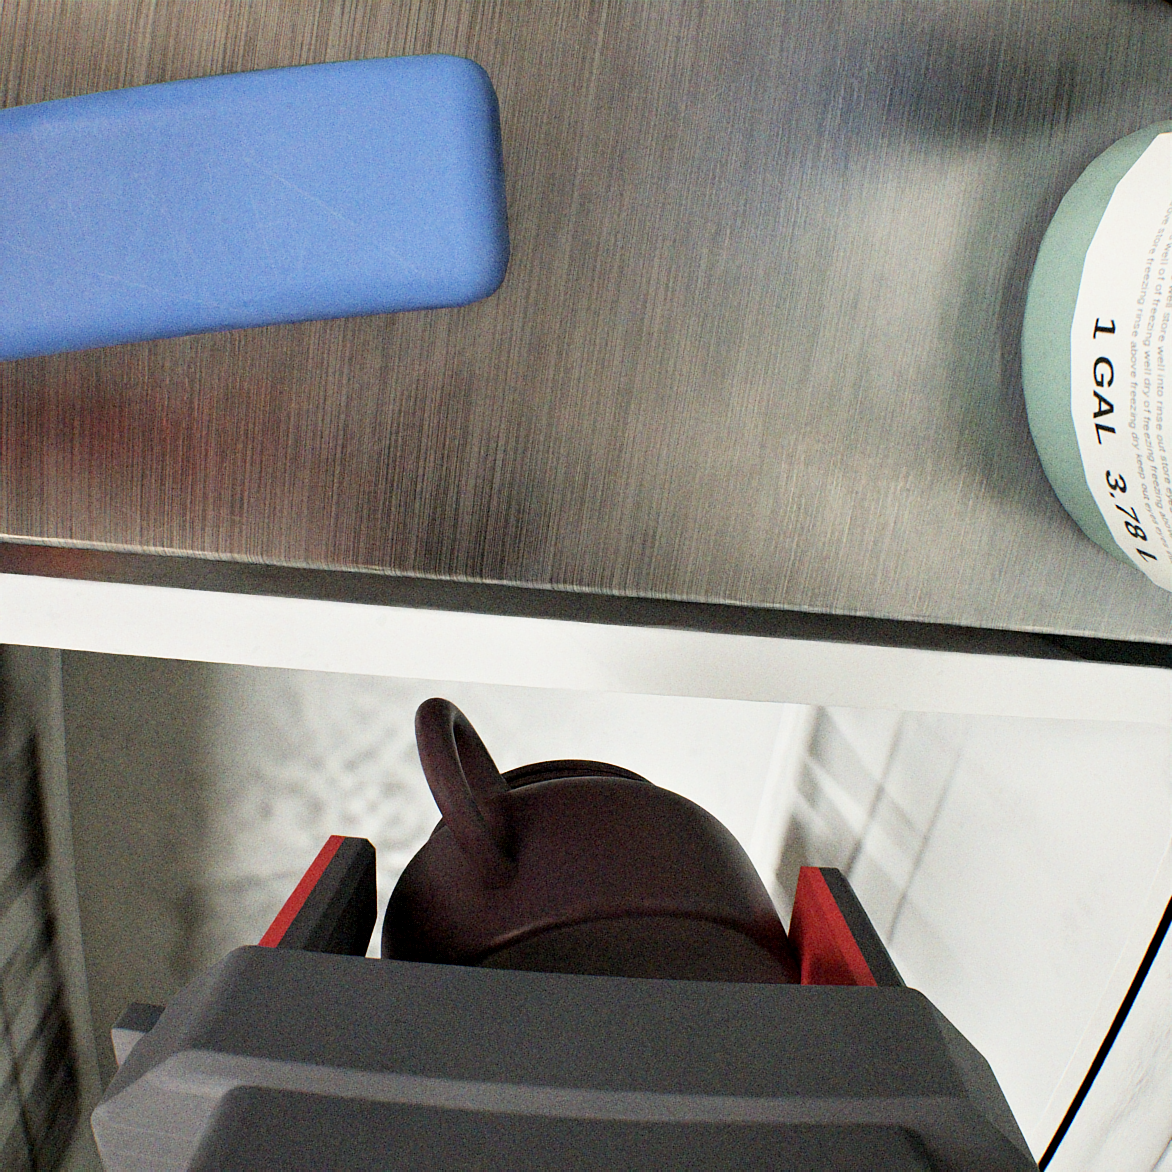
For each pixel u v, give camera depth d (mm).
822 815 614
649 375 258
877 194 250
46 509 245
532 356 252
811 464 272
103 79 213
